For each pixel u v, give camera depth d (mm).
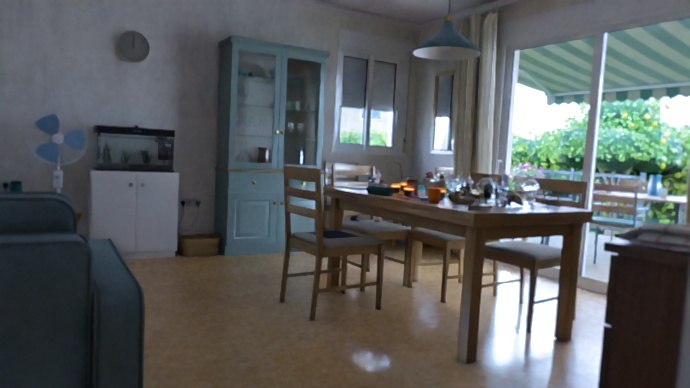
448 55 3383
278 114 4781
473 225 2368
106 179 4092
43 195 1386
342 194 3464
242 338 2651
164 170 4323
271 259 4589
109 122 4377
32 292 1228
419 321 3079
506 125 4893
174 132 4334
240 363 2342
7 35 3950
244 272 4057
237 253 4698
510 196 2818
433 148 5732
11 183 3938
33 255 1224
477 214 2367
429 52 3360
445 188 3139
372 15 5582
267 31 5022
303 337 2712
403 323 3026
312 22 5260
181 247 4565
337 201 3595
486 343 2769
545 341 2850
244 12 4885
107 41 4309
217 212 4836
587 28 4116
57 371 1277
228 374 2222
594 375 2422
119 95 4397
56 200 1372
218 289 3535
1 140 3996
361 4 5265
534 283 2950
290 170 3150
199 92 4742
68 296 1276
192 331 2712
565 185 3346
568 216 2717
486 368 2436
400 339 2759
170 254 4457
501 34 4898
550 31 4418
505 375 2367
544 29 4471
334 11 5367
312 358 2443
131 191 4197
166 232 4374
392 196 3078
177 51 4606
